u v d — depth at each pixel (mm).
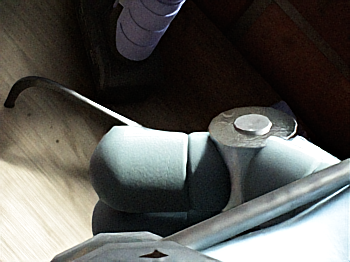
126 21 408
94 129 462
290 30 503
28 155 436
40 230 421
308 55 506
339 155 552
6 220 415
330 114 529
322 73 507
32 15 478
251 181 99
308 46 502
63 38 481
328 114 531
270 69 546
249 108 113
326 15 470
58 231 425
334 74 502
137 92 464
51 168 439
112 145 108
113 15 431
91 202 441
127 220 118
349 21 459
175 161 104
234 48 539
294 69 526
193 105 502
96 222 121
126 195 106
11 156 432
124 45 424
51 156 442
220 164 104
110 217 119
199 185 104
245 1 517
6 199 420
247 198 101
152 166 105
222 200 106
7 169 427
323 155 99
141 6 386
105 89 446
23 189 426
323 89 517
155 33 405
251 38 539
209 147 105
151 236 54
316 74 513
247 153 101
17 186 426
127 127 112
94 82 453
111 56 441
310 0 472
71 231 428
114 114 411
